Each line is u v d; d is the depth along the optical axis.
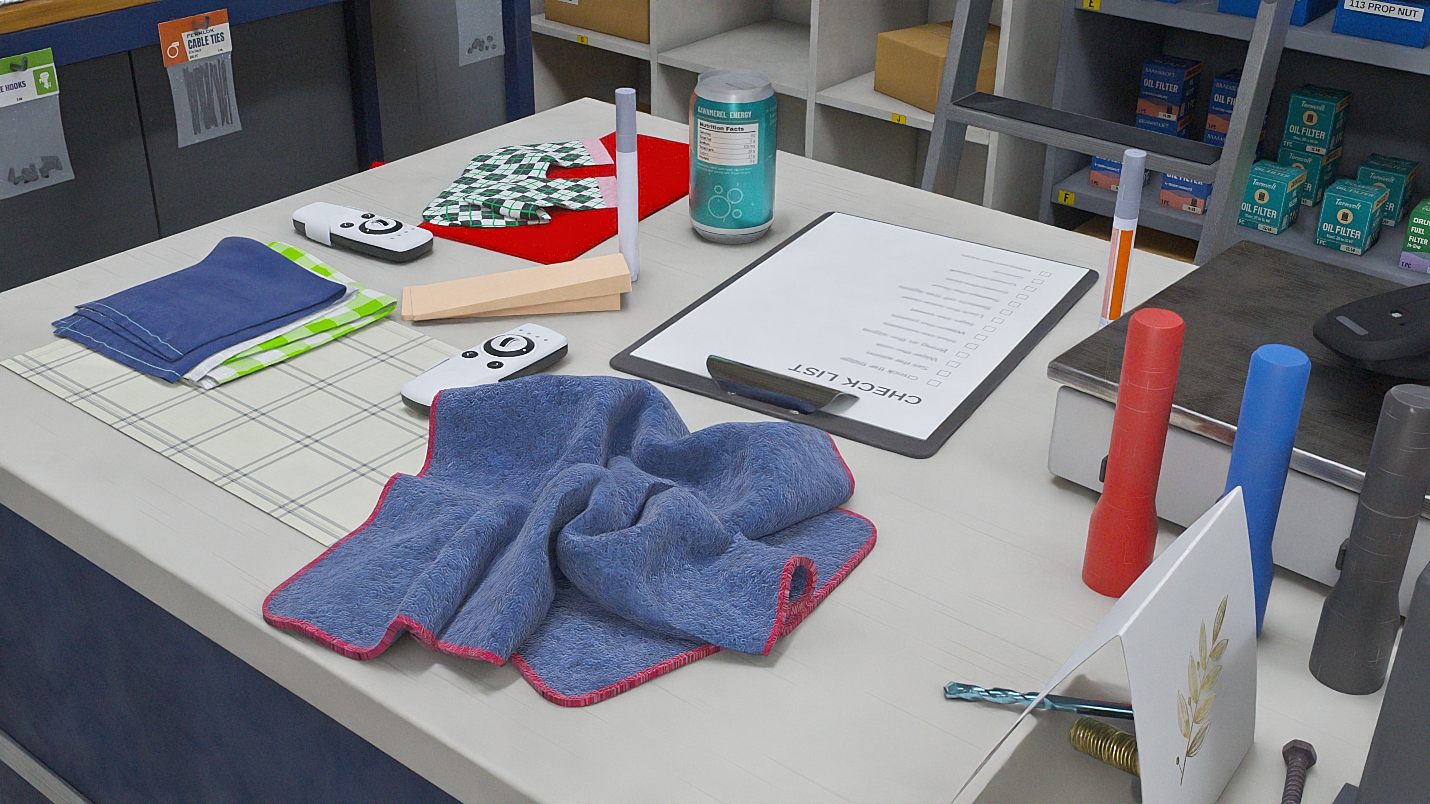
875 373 0.992
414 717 0.699
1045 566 0.812
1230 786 0.668
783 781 0.665
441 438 0.873
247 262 1.087
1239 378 0.835
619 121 1.065
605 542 0.738
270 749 0.860
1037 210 2.959
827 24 2.912
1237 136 1.961
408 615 0.718
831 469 0.848
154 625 0.896
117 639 0.937
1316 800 0.661
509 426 0.861
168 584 0.805
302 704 0.815
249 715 0.860
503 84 3.561
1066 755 0.683
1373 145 2.725
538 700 0.710
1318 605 0.786
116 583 0.908
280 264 1.080
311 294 1.047
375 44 3.232
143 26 2.248
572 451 0.828
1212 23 2.421
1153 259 1.175
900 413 0.946
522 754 0.677
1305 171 2.522
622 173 1.081
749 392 0.961
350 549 0.804
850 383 0.979
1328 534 0.777
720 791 0.659
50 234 2.785
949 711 0.708
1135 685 0.567
